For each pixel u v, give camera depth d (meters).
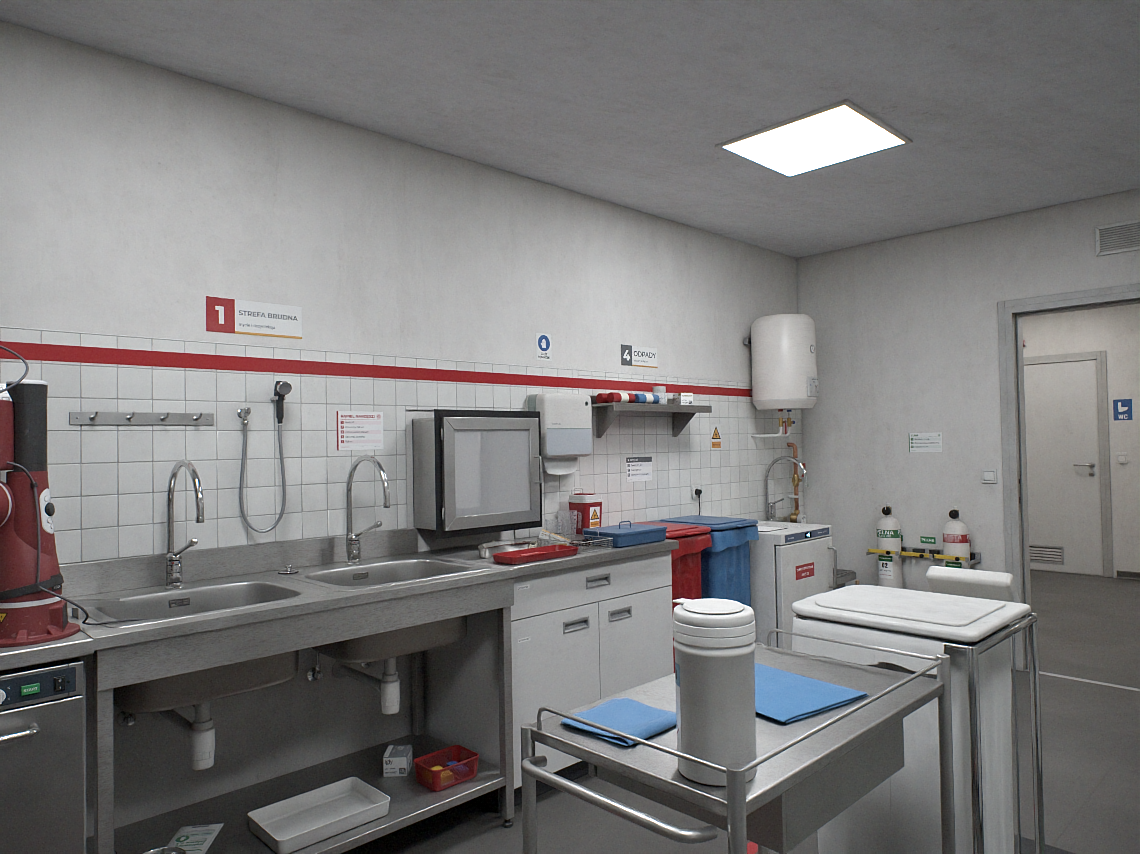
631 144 3.282
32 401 1.822
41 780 1.731
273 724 2.750
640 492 4.158
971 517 4.574
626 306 4.134
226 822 2.395
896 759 1.418
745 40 2.446
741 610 1.118
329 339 2.941
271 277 2.792
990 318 4.501
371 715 3.019
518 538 3.556
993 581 2.074
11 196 2.259
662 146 3.311
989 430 4.504
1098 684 4.111
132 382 2.460
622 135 3.184
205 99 2.649
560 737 1.275
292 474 2.817
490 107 2.897
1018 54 2.569
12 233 2.258
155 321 2.519
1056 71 2.694
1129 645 4.855
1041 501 7.577
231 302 2.689
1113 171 3.734
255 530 2.678
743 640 1.092
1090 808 2.752
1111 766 3.095
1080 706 3.785
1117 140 3.339
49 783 1.742
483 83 2.704
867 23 2.359
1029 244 4.357
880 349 4.969
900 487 4.875
